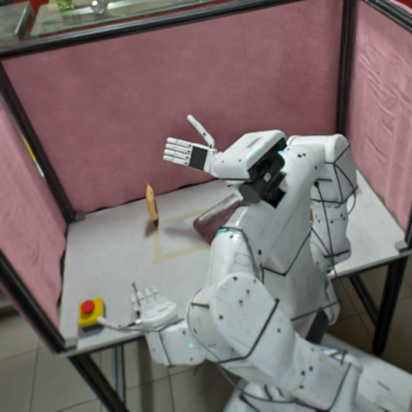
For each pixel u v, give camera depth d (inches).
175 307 34.73
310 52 57.87
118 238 59.12
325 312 42.27
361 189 61.65
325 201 38.89
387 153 55.59
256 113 61.69
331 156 36.62
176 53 52.84
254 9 50.40
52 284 51.35
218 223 59.07
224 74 56.50
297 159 34.89
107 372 72.73
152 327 33.53
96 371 52.16
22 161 50.89
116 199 63.52
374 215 57.60
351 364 29.36
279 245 31.17
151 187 63.93
